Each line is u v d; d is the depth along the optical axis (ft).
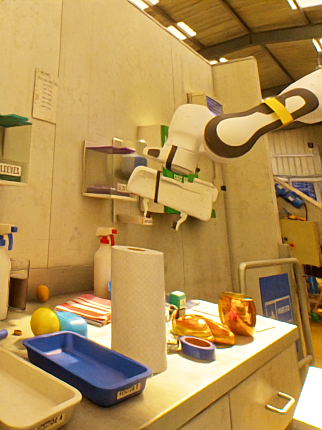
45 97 4.764
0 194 3.976
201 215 2.733
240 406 2.642
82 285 4.530
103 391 1.951
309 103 2.556
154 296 2.588
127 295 2.619
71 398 1.863
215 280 7.318
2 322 3.120
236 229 8.117
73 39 5.477
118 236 5.330
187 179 6.166
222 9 31.172
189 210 2.780
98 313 3.518
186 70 8.341
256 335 3.444
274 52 38.157
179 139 2.945
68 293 4.337
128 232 5.525
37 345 2.523
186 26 33.983
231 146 2.544
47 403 1.921
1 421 1.568
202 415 2.257
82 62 5.528
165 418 1.960
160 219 6.262
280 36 31.860
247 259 7.806
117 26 6.490
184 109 3.028
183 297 3.833
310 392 2.559
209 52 36.245
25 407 1.868
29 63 4.698
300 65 40.301
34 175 4.385
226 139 2.560
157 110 6.956
